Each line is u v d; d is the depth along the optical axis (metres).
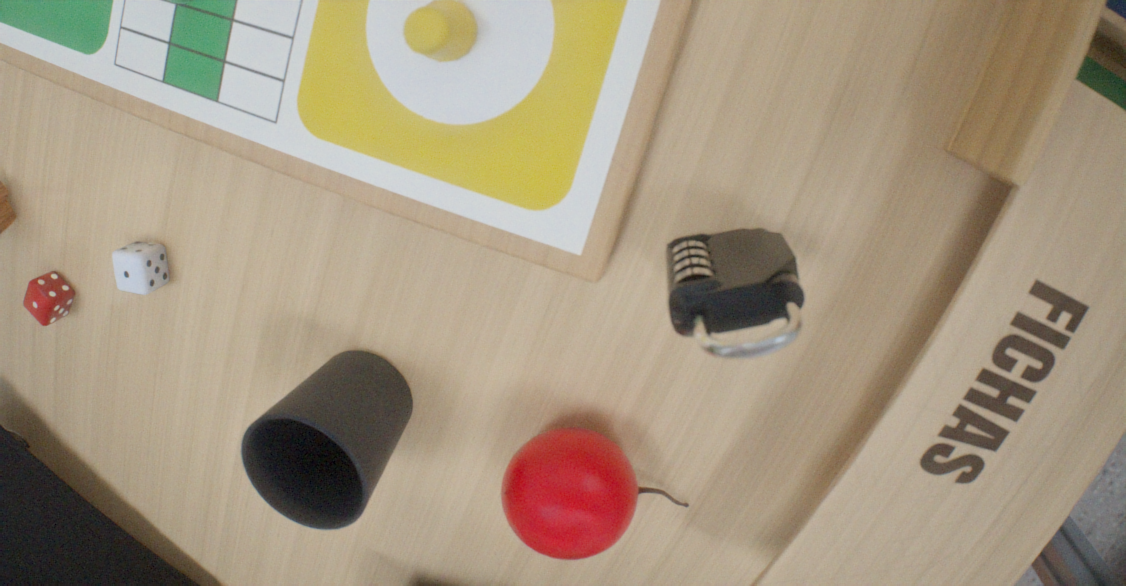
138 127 0.275
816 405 0.241
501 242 0.240
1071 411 0.177
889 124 0.220
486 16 0.227
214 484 0.305
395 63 0.235
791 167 0.229
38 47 0.266
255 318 0.280
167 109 0.257
